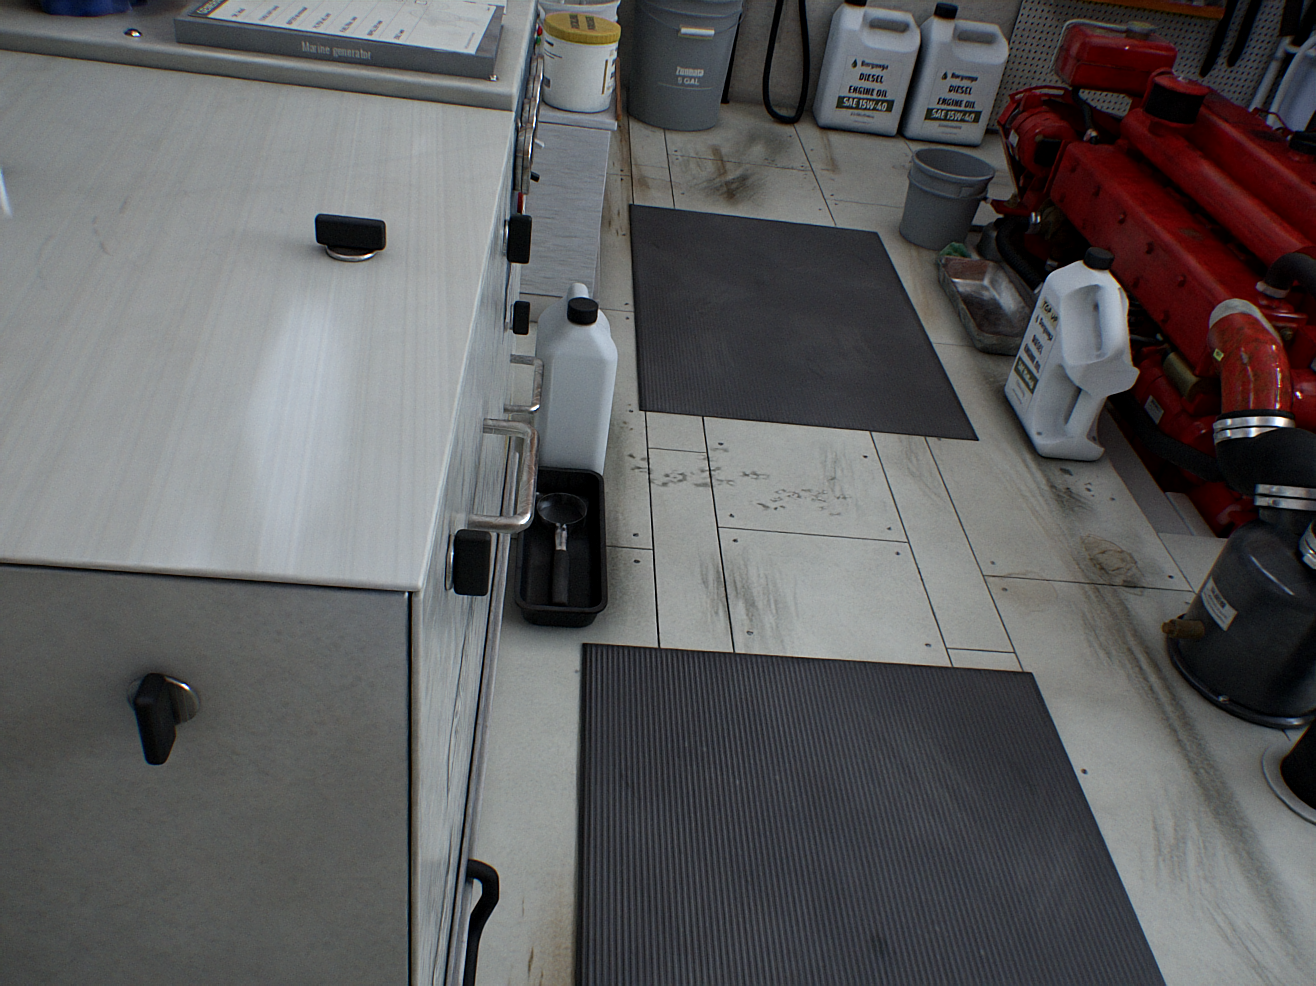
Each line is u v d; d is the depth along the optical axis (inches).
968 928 45.33
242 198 24.08
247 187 24.57
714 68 118.29
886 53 123.51
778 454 72.09
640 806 47.99
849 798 49.91
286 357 19.14
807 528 66.04
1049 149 97.05
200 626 15.36
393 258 22.74
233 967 20.52
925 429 76.93
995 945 44.86
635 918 43.63
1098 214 88.20
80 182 23.63
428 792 19.42
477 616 34.03
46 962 20.17
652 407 74.40
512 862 45.05
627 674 54.22
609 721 51.64
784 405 76.95
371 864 18.80
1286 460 56.78
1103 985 44.05
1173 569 67.73
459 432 19.62
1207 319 72.45
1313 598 53.56
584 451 64.60
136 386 17.84
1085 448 75.45
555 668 54.07
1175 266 76.69
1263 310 70.55
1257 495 58.34
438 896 25.38
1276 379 60.71
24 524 14.90
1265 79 132.24
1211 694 58.27
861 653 57.89
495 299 28.63
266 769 17.22
